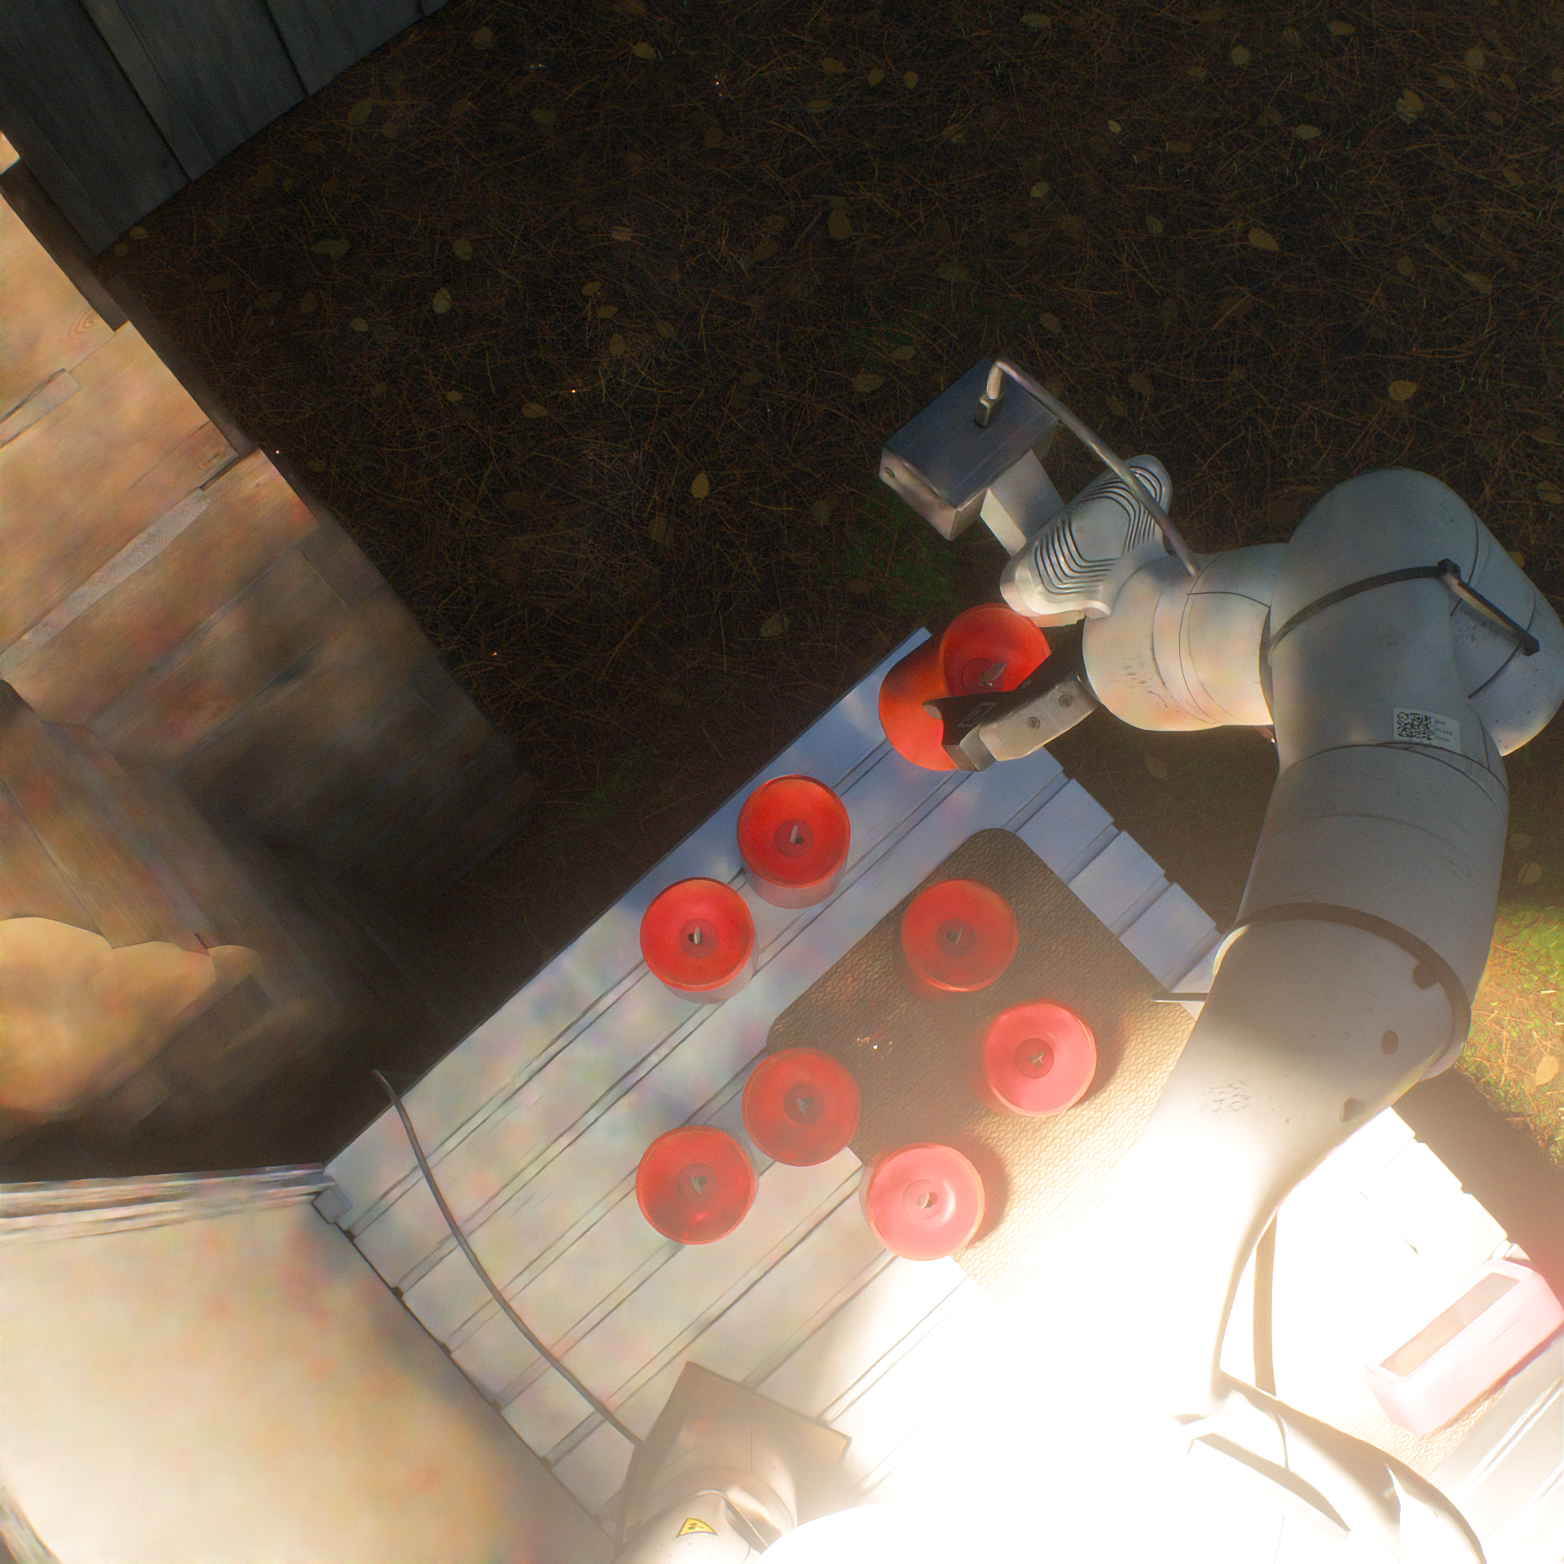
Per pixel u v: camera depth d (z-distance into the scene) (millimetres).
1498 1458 902
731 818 1009
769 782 918
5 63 1524
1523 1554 884
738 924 915
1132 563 583
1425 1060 341
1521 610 420
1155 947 984
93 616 806
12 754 721
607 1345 933
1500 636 417
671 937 922
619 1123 965
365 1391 767
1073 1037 891
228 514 823
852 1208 950
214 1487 548
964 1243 858
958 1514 297
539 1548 791
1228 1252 286
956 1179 878
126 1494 488
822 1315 947
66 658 812
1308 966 337
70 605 788
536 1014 982
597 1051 976
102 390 666
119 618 820
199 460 757
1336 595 415
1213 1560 241
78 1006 696
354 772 1245
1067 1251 937
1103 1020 970
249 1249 786
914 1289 938
